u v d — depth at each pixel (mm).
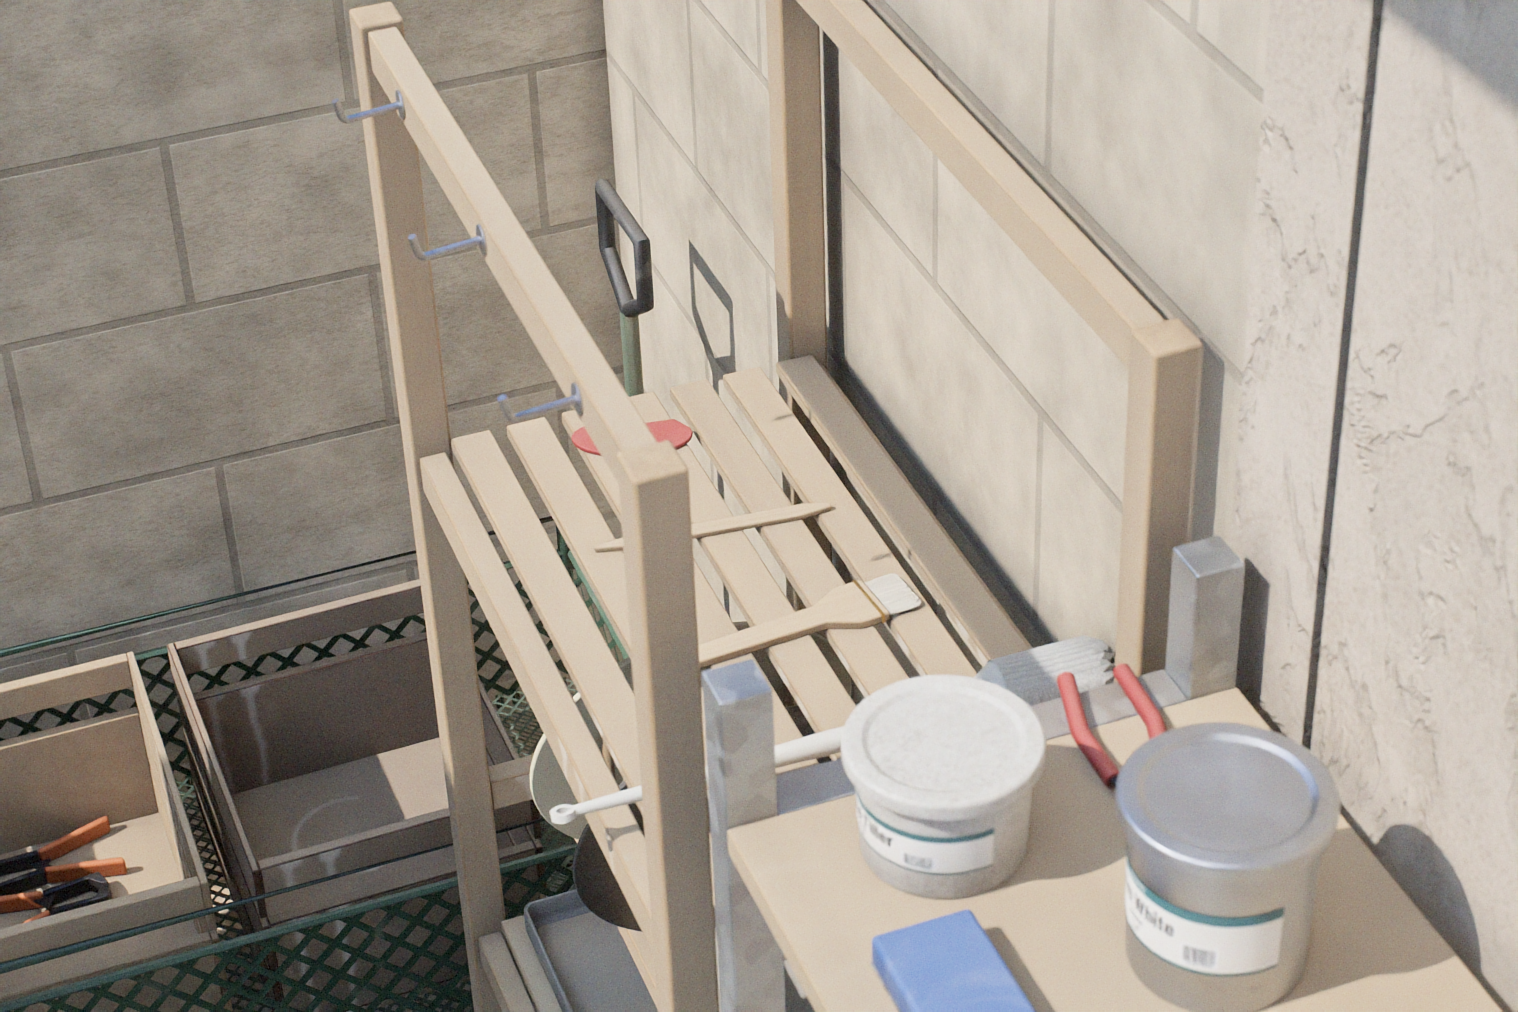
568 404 1862
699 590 2313
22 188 2985
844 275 2556
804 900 1768
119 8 2919
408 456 2516
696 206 2952
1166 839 1617
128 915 2872
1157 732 1866
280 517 3315
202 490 3258
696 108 2871
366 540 3375
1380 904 1748
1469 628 1649
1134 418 1897
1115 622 2148
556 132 3176
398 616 3284
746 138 2737
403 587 3271
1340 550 1778
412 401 2468
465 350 3284
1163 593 1960
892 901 1765
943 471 2429
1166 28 1839
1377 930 1731
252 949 3104
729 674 1788
